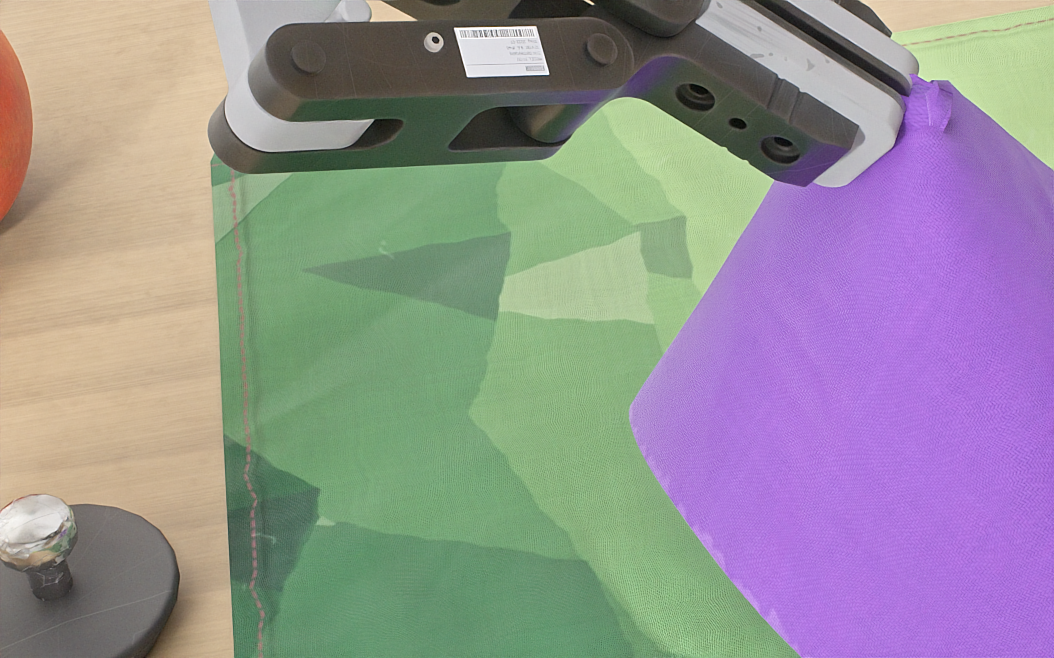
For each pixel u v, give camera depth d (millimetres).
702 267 587
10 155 602
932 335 428
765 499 451
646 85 422
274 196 624
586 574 522
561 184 614
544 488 541
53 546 504
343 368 576
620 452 546
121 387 581
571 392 561
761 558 451
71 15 694
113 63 675
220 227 618
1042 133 607
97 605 514
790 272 453
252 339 587
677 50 415
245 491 551
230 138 389
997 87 622
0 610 517
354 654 513
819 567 444
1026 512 428
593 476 542
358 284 596
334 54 380
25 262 618
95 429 572
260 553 537
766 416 453
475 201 614
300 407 568
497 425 557
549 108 406
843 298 440
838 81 421
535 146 414
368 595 525
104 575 520
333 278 599
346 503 545
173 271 609
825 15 425
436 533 535
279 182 628
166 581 518
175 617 528
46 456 568
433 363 574
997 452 427
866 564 439
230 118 387
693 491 465
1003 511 428
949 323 427
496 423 557
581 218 604
